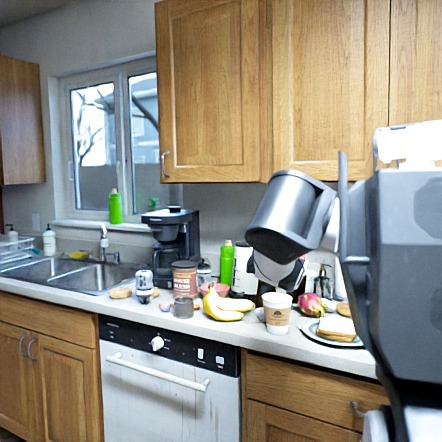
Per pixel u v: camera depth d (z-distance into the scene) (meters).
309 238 0.678
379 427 0.646
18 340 1.949
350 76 1.270
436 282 0.519
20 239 2.808
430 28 1.145
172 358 1.427
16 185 2.810
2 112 2.350
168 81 1.647
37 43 2.555
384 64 1.214
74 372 1.729
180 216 1.723
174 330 1.381
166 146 1.682
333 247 0.700
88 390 1.688
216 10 1.507
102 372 1.639
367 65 1.240
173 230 1.745
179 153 1.655
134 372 1.540
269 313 1.230
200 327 1.320
